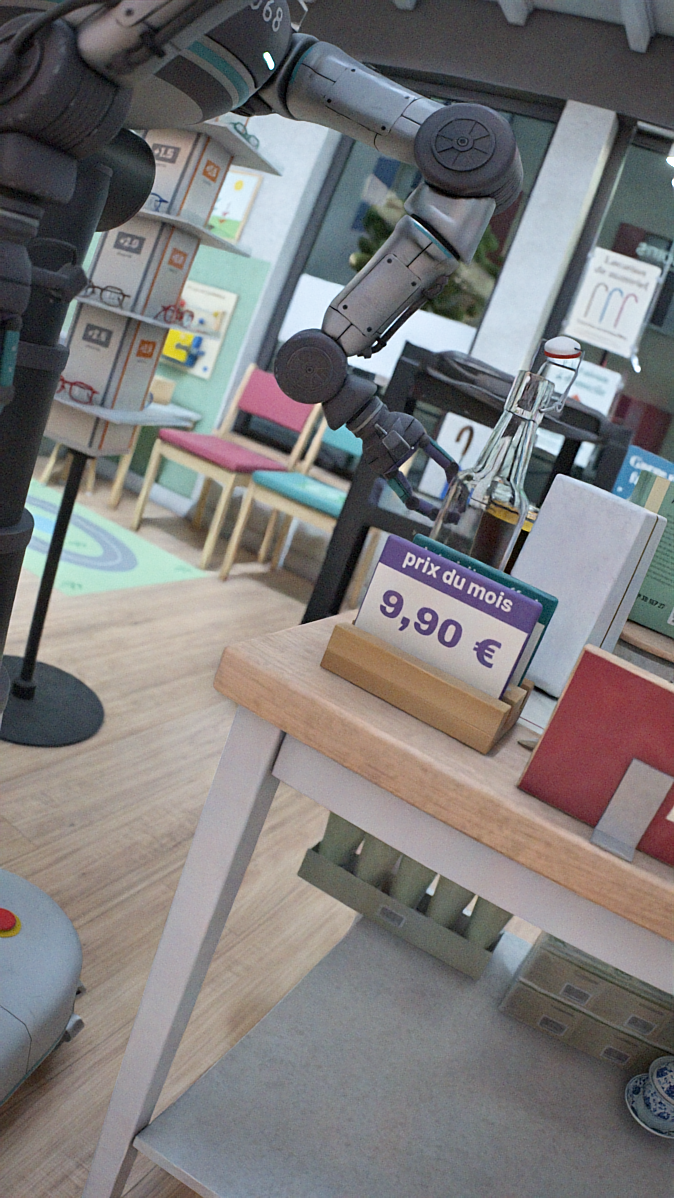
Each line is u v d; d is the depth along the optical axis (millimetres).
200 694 2130
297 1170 603
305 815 1750
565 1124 749
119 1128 580
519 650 432
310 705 426
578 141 2854
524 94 2965
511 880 408
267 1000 1163
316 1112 683
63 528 1619
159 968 521
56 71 262
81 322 1451
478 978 981
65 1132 783
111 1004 1031
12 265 308
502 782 403
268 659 449
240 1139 619
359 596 3486
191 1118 625
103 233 1406
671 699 363
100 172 486
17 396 514
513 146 541
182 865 1420
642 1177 683
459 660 447
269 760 460
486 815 390
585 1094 806
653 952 376
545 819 379
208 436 3436
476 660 443
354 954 953
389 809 435
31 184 292
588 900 390
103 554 2900
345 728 419
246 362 3697
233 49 431
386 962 958
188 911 501
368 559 3317
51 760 1569
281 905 1415
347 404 637
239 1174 578
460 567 443
